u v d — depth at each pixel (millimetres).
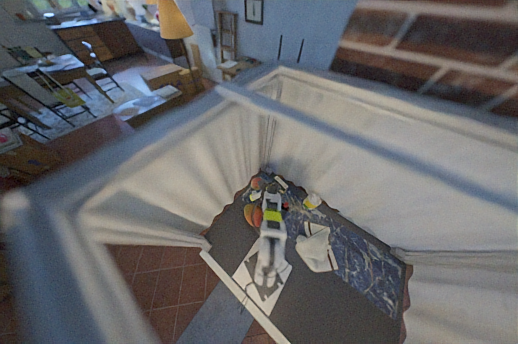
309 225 780
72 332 114
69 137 2463
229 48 2570
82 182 185
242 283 629
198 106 289
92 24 3775
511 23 233
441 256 549
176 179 388
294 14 1798
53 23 3456
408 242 636
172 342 1113
